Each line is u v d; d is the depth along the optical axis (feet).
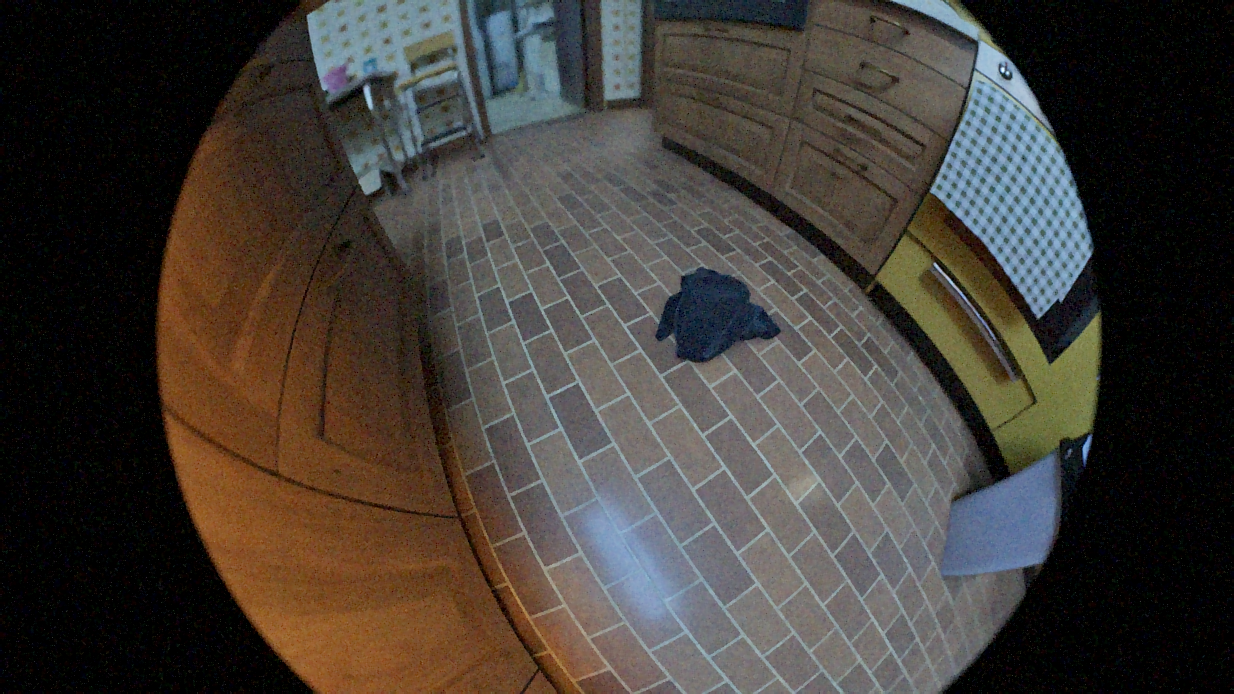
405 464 0.996
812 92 1.748
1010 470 0.871
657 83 3.364
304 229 0.657
